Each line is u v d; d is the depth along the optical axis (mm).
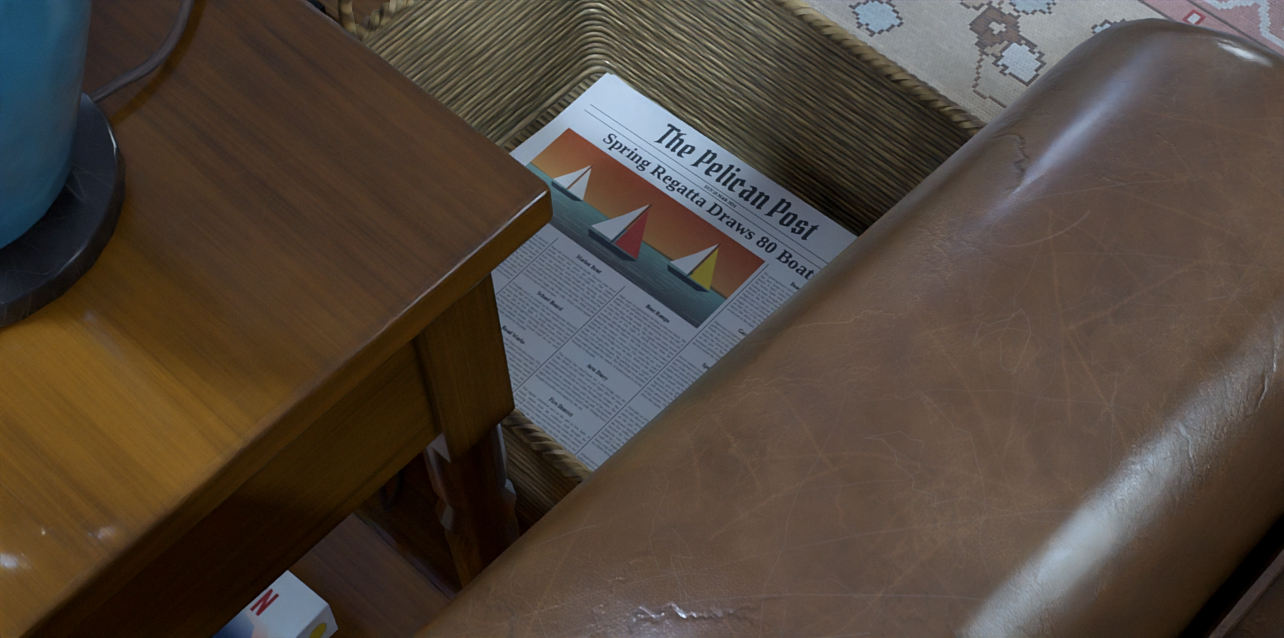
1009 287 754
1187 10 1649
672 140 1536
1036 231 771
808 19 1404
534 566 715
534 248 1487
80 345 788
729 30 1485
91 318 795
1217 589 920
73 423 769
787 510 704
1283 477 879
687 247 1481
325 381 778
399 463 920
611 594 695
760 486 712
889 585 697
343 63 861
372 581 1210
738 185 1510
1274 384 776
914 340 744
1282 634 881
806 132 1490
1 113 687
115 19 880
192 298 798
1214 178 786
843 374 740
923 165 1413
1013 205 784
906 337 745
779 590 690
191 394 774
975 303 751
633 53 1594
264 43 869
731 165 1521
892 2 1667
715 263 1472
